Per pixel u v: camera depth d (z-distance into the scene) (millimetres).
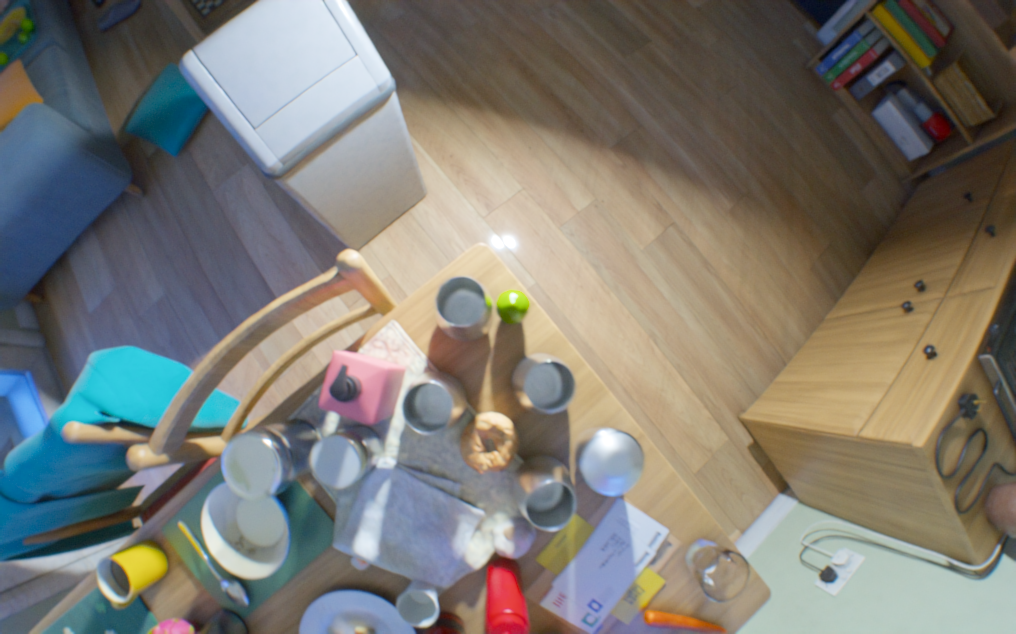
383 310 698
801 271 1528
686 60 1649
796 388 1154
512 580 527
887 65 1377
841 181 1618
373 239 1430
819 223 1571
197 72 615
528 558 606
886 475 764
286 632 555
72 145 962
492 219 1469
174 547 556
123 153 1415
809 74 1707
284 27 663
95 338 1291
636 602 601
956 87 1178
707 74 1646
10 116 862
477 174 1492
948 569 664
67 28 1263
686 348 1445
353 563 566
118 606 463
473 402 639
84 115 1053
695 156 1570
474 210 1470
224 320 1348
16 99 869
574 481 630
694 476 1376
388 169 1132
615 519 620
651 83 1612
